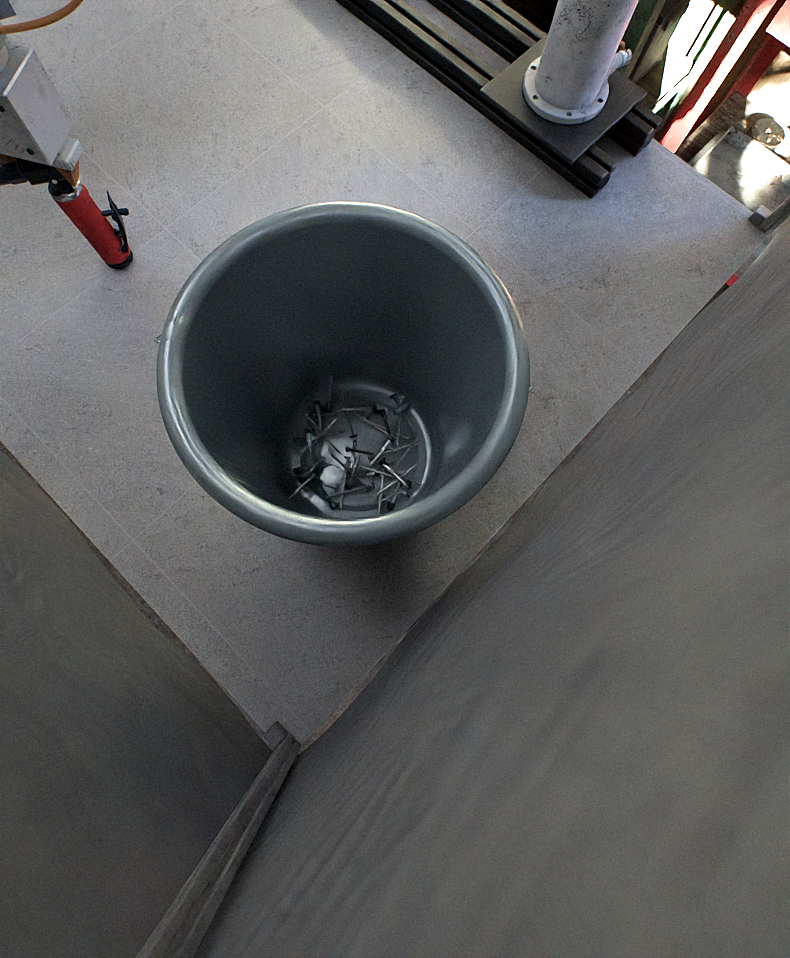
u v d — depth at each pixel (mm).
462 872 110
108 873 265
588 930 73
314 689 569
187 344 382
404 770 202
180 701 469
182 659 549
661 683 106
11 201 707
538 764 120
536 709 145
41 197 710
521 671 179
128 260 675
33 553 477
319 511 615
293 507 526
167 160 732
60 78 760
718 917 60
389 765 228
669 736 92
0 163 713
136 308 674
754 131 1467
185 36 788
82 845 266
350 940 134
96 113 747
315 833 258
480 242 716
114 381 649
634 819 82
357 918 140
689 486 202
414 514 346
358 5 793
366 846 177
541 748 125
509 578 335
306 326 523
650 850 75
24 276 680
